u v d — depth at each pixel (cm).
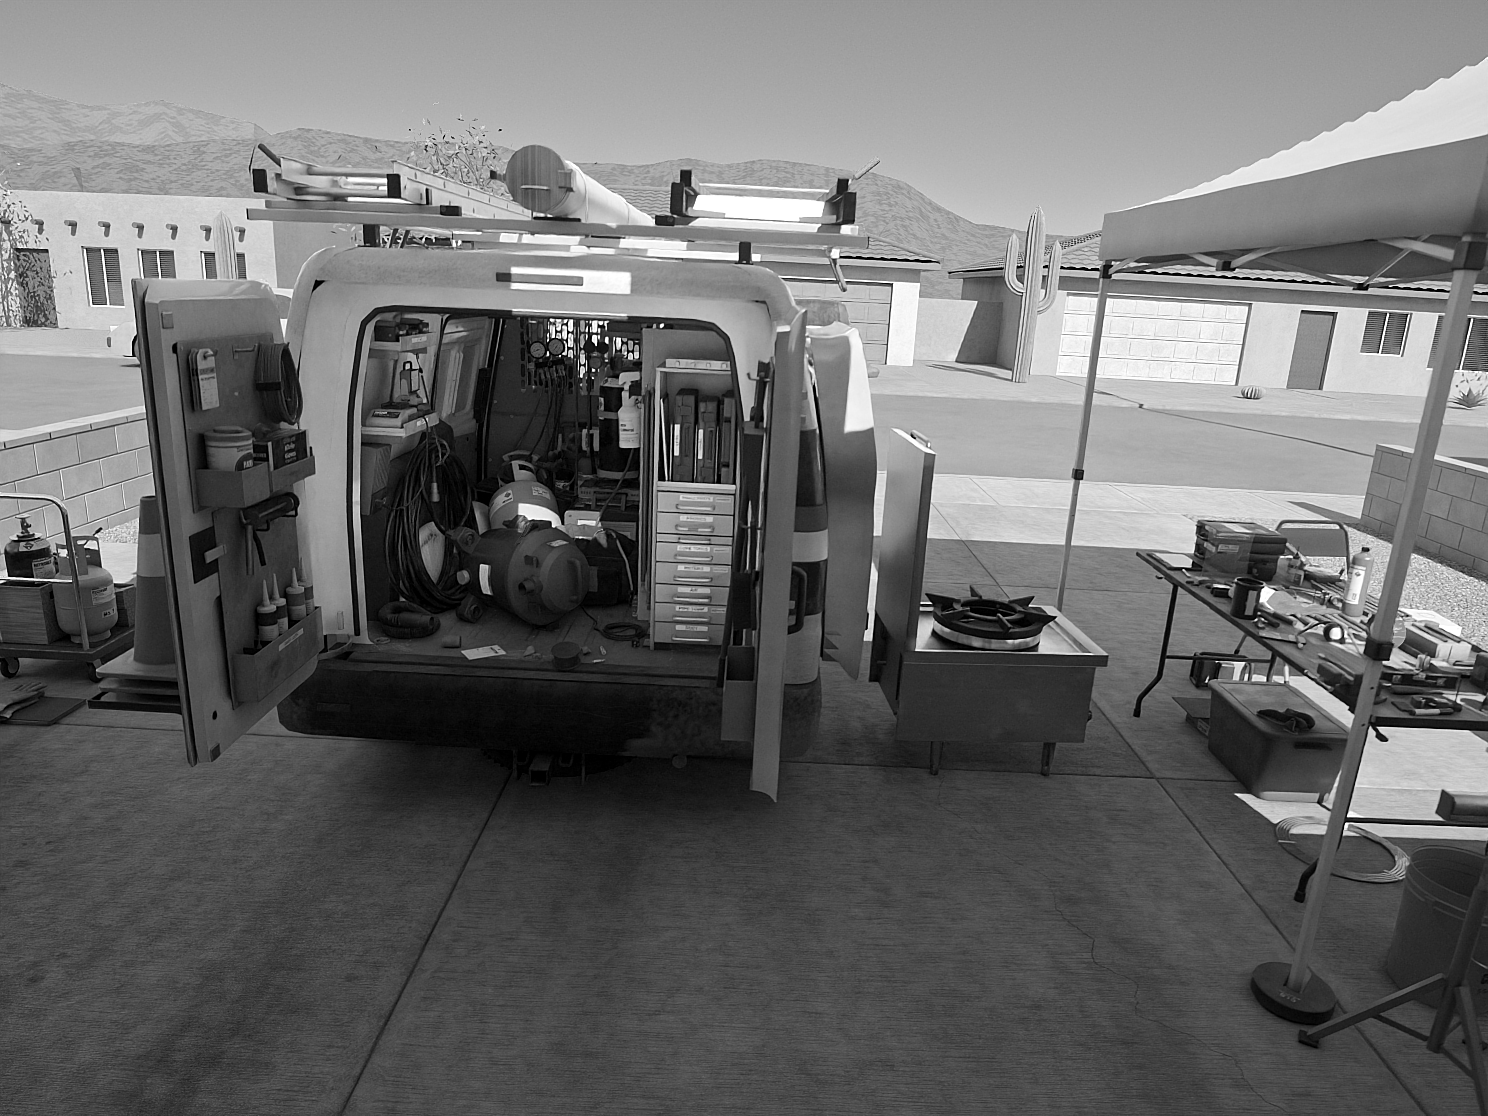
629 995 257.8
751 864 319.9
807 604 316.2
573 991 258.2
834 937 285.4
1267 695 403.0
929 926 292.5
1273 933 296.1
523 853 319.4
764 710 241.1
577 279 288.1
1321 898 256.9
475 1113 218.3
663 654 341.3
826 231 313.7
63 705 401.4
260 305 261.4
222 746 252.9
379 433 323.4
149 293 217.9
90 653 420.3
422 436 398.6
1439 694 292.7
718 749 324.5
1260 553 417.3
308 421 306.1
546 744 325.2
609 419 436.0
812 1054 240.7
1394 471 859.0
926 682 370.7
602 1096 224.9
